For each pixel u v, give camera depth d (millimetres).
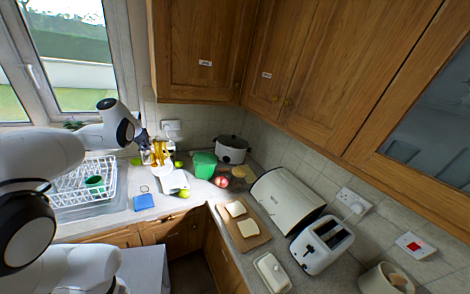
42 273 283
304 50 599
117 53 950
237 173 989
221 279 1057
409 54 367
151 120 1134
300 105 659
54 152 275
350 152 510
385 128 423
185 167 1203
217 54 808
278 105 759
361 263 771
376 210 697
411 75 364
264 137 1320
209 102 966
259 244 761
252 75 896
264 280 630
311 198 867
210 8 680
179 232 1109
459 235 341
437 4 312
